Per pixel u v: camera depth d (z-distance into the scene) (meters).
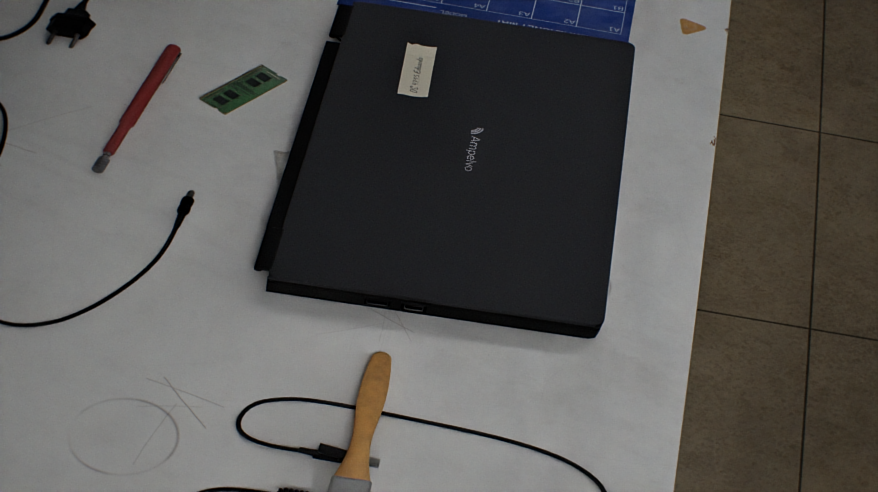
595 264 1.217
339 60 1.336
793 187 2.384
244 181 1.264
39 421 1.091
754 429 2.073
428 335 1.183
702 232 1.286
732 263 2.265
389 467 1.101
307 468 1.092
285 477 1.085
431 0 1.437
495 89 1.335
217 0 1.405
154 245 1.209
